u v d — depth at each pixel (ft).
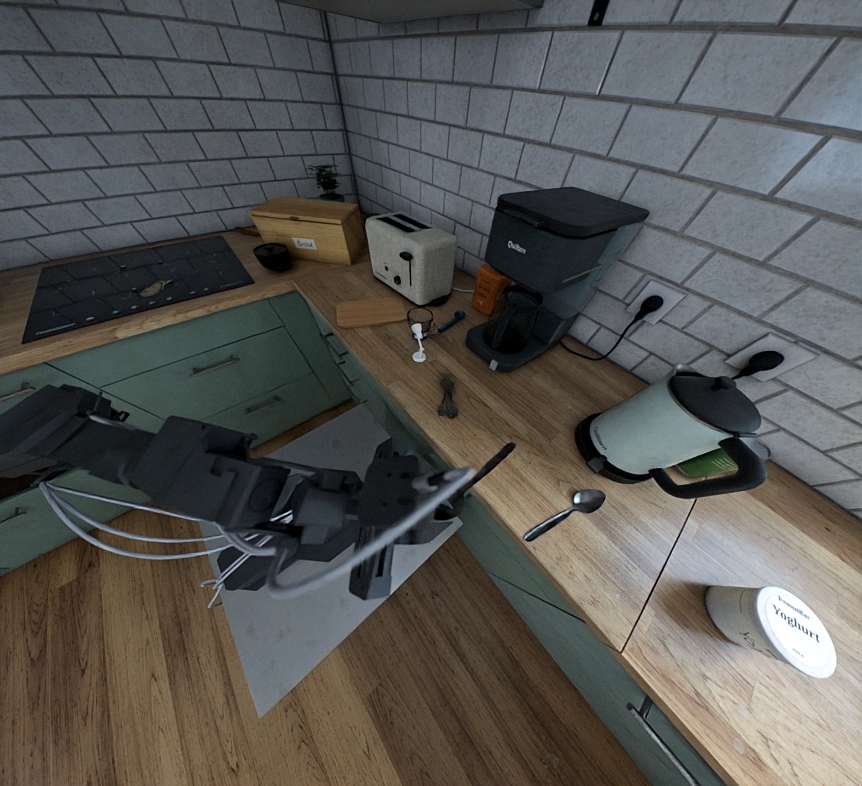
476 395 1.782
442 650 2.977
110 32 1.856
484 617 3.201
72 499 2.763
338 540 1.533
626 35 1.153
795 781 0.784
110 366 2.151
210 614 3.008
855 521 1.392
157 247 2.799
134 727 2.405
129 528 3.491
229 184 2.929
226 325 2.529
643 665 0.964
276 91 2.631
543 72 1.469
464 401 1.740
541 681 2.863
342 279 2.650
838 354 1.169
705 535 1.293
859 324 1.076
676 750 1.213
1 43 1.622
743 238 1.221
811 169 0.975
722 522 1.342
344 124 3.181
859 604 1.129
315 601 1.365
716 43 0.984
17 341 1.777
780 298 1.227
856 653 1.012
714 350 1.552
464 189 2.347
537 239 1.127
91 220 2.470
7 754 2.191
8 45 1.643
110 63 1.950
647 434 1.148
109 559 3.249
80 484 2.705
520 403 1.767
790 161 1.004
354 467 1.858
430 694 2.741
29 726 2.320
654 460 1.202
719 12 0.937
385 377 1.824
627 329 1.826
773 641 0.850
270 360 3.150
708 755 0.843
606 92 1.313
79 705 2.451
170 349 2.360
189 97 2.323
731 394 1.007
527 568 1.578
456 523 1.671
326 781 2.314
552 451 1.545
